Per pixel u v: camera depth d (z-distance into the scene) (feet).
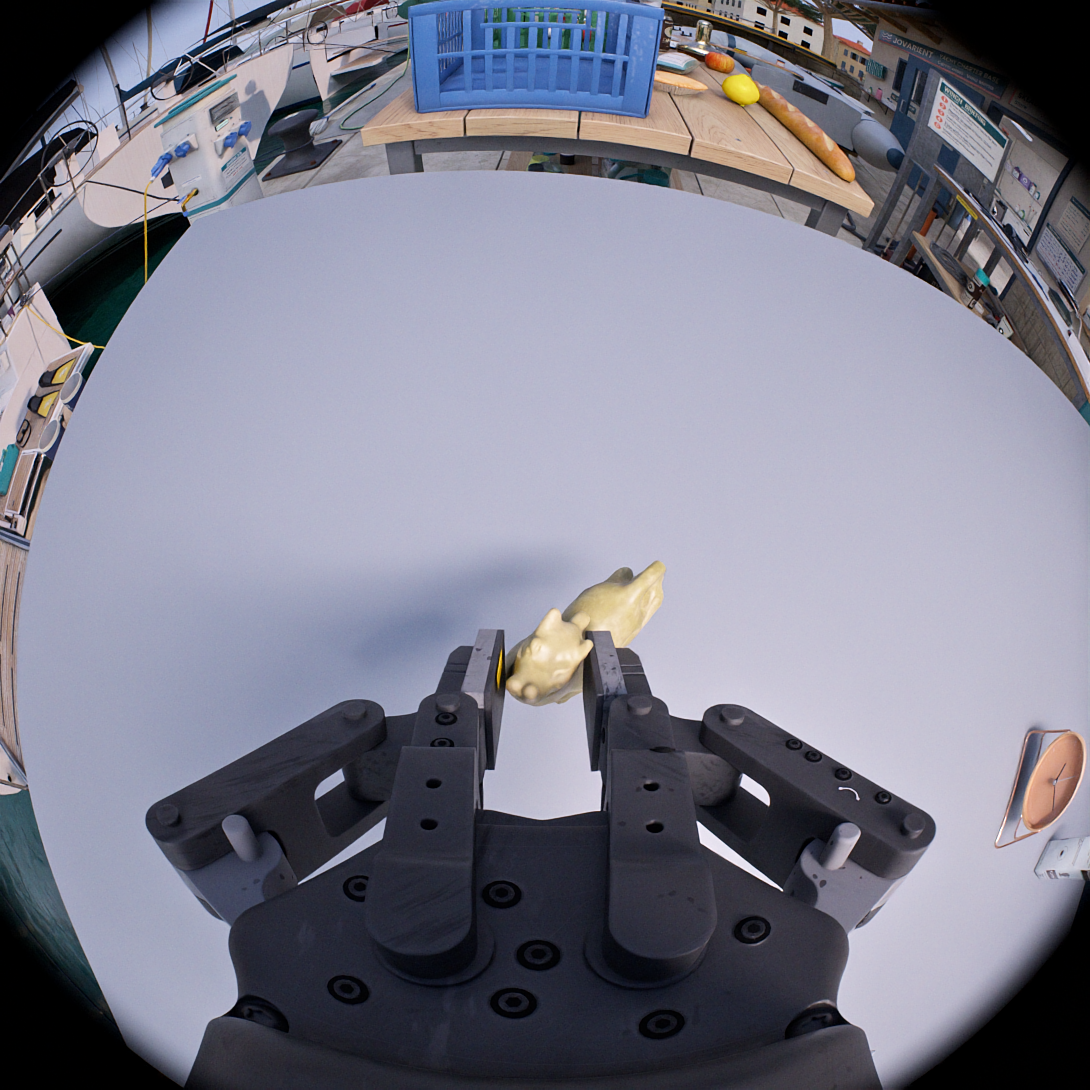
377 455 1.040
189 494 0.999
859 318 1.283
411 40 1.035
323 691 0.867
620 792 0.218
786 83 4.435
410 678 0.885
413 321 1.177
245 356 1.145
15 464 5.024
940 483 1.077
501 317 1.185
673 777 0.227
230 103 2.912
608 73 1.761
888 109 6.917
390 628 0.915
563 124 1.468
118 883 0.593
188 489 1.004
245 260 1.311
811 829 0.212
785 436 1.092
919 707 0.866
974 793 0.762
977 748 0.811
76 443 1.057
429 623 0.922
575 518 1.002
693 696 0.886
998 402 1.244
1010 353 1.409
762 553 0.988
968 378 1.259
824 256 1.398
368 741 0.288
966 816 0.739
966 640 0.920
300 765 0.244
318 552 0.962
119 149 4.053
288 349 1.149
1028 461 1.158
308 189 1.476
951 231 7.279
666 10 8.308
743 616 0.941
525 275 1.245
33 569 0.897
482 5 0.859
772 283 1.297
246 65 6.485
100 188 4.370
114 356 1.184
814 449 1.084
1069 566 1.009
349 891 0.164
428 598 0.938
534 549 0.977
